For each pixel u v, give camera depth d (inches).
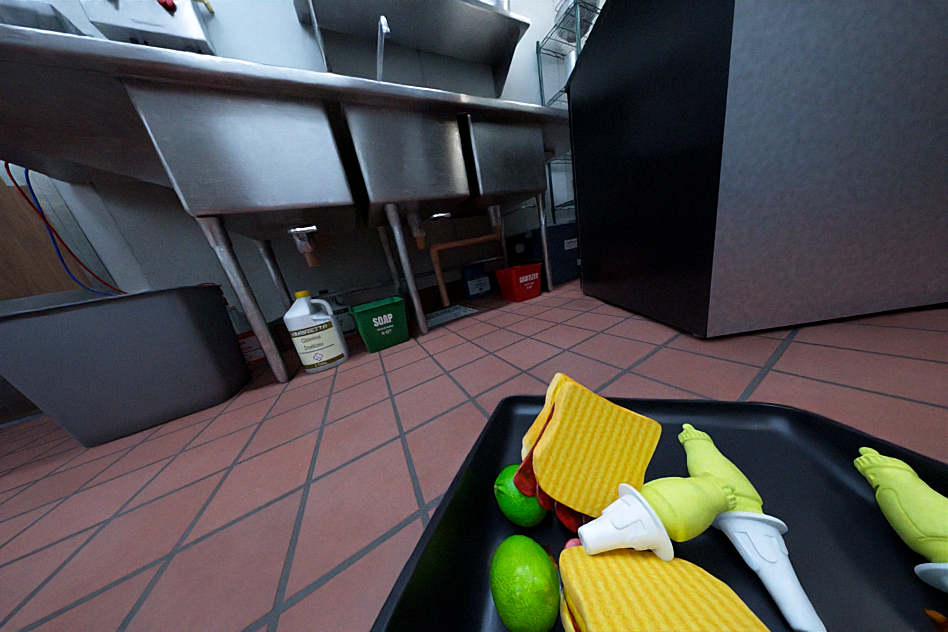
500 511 9.98
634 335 23.59
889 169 15.48
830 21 13.64
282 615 8.24
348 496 12.30
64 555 12.24
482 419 16.01
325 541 10.35
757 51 14.20
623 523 6.74
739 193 16.35
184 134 22.39
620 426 8.37
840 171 15.66
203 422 23.77
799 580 6.69
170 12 32.05
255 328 27.54
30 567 11.95
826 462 9.33
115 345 22.41
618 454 8.27
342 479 13.44
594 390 16.63
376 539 10.02
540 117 40.31
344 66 45.05
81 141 25.35
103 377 22.45
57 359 20.92
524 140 41.16
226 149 23.87
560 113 41.60
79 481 18.23
